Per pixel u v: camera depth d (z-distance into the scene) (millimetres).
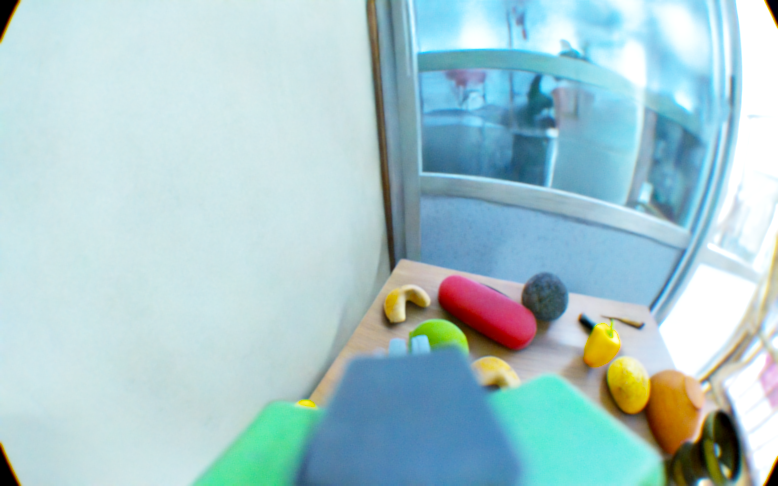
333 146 244
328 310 287
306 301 240
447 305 257
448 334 177
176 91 62
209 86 85
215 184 115
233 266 142
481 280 319
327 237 266
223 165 119
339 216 284
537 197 311
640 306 167
